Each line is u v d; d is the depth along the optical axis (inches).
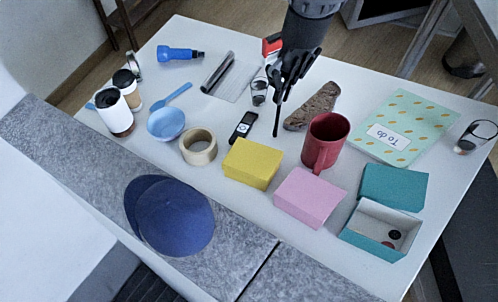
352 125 26.73
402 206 22.44
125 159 27.96
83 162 29.01
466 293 36.10
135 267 177.23
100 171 28.07
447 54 59.25
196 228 20.72
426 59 62.06
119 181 27.09
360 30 69.18
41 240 50.23
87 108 35.56
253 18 79.07
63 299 64.59
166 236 20.68
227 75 32.53
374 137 25.31
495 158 51.12
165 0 91.29
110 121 29.94
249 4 81.71
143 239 24.18
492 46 27.24
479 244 37.84
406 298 45.87
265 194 25.95
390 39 66.21
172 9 88.66
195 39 36.17
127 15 72.14
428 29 36.44
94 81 83.39
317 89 29.16
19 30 66.79
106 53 86.11
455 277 37.01
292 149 27.12
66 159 29.68
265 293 20.42
